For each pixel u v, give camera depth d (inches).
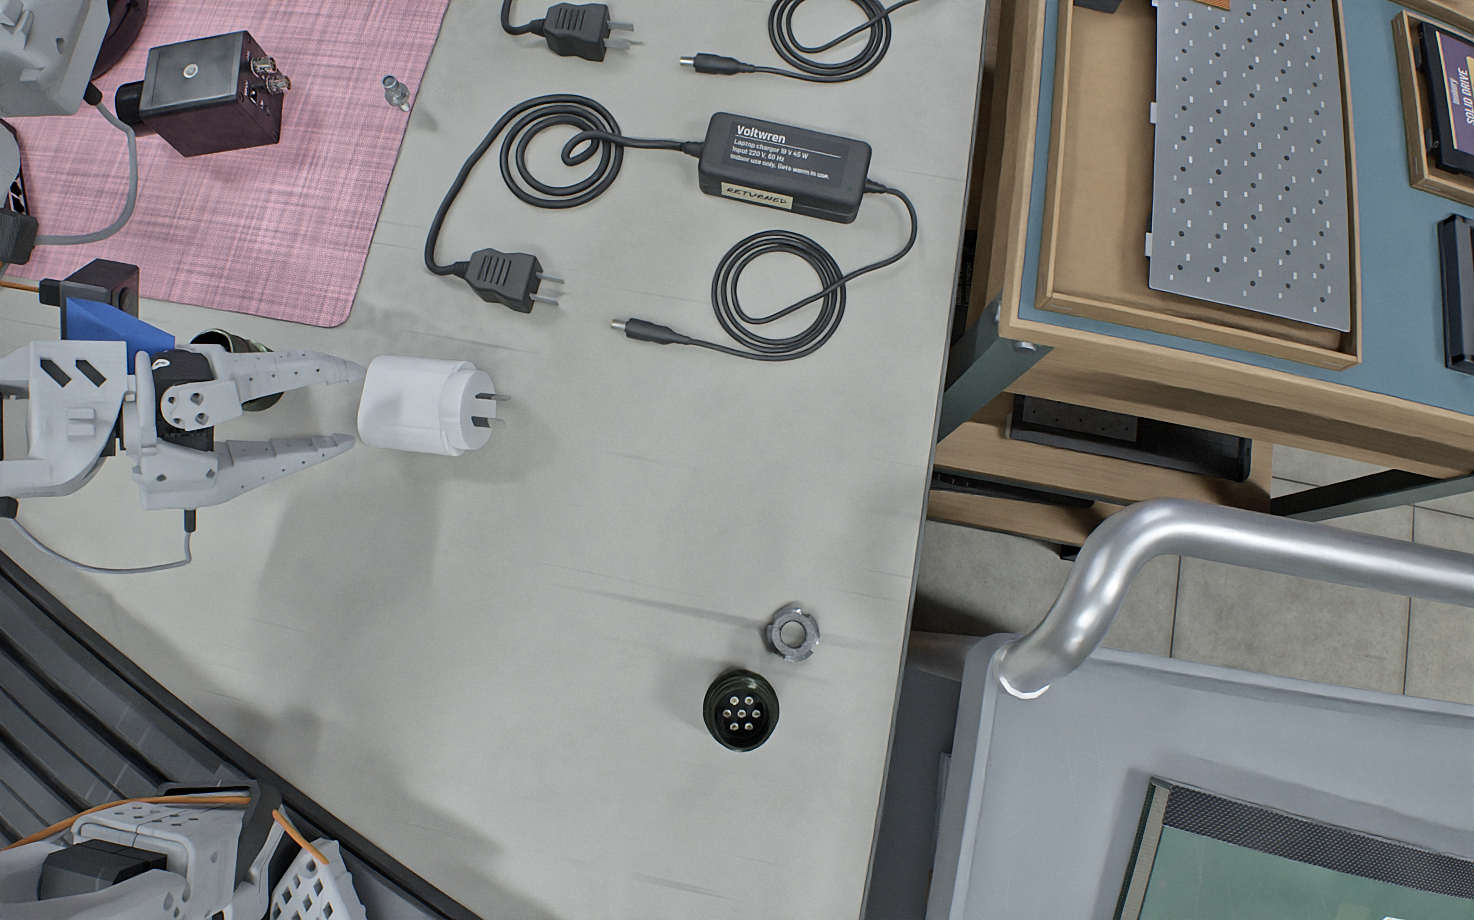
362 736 16.09
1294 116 15.36
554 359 17.48
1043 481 29.07
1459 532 45.36
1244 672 13.65
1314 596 44.90
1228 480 28.94
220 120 17.20
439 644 16.41
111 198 18.41
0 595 15.14
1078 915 13.76
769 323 17.55
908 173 18.15
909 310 17.54
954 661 16.13
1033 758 14.29
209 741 15.48
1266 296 14.64
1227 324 15.20
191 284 17.92
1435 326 15.25
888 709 16.01
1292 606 44.83
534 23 18.43
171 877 9.49
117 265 14.76
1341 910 12.81
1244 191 15.05
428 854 15.64
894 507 16.76
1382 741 14.15
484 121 18.60
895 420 17.10
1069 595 11.71
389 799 15.85
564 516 16.85
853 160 17.07
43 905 7.80
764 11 19.02
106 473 17.21
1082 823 14.06
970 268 29.26
